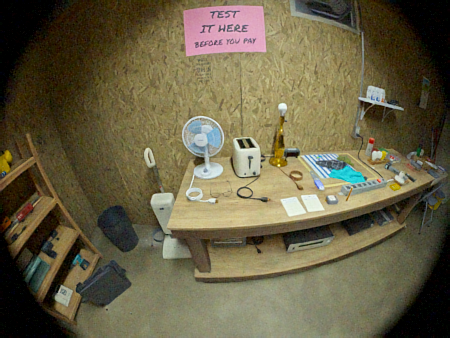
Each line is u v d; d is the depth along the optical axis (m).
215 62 0.967
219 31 0.858
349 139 1.241
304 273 1.129
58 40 0.671
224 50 0.926
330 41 0.843
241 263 1.098
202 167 1.104
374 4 0.557
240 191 0.902
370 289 0.757
